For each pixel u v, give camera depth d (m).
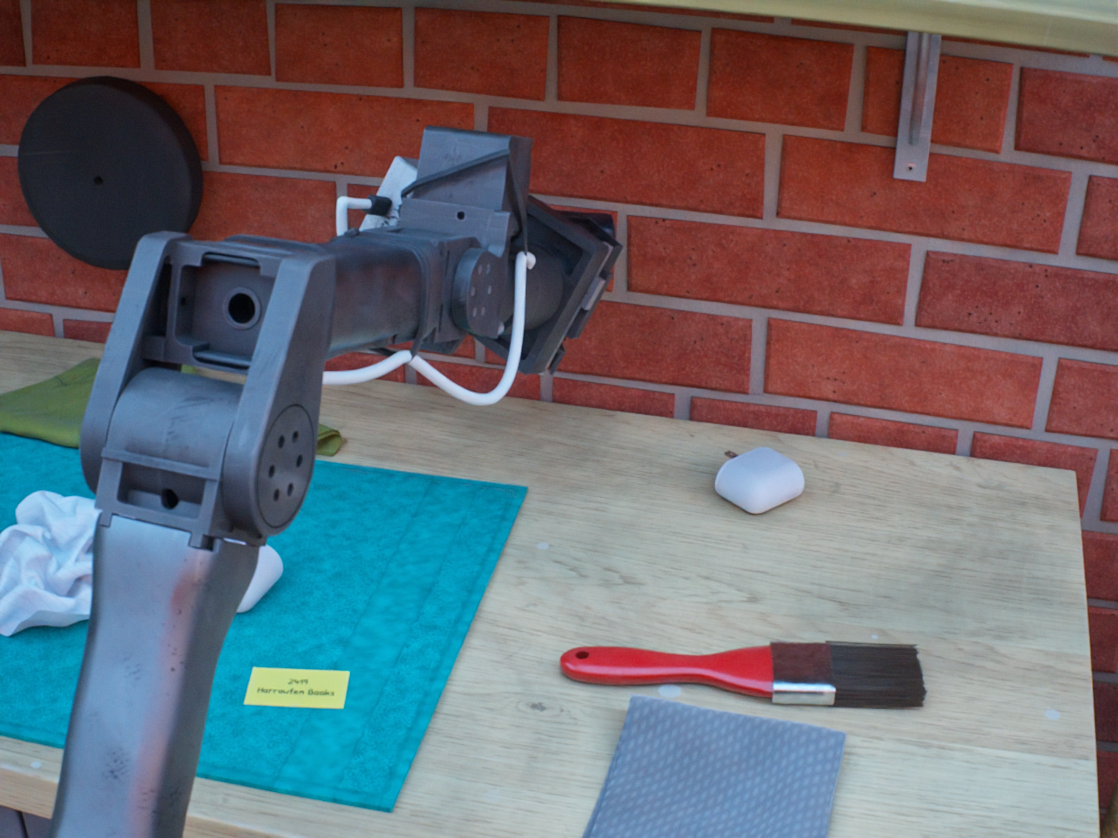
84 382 1.295
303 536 1.105
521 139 0.957
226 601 0.675
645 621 1.032
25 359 1.346
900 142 1.132
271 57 1.228
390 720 0.932
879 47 1.111
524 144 0.960
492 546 1.100
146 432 0.663
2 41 1.271
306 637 1.002
